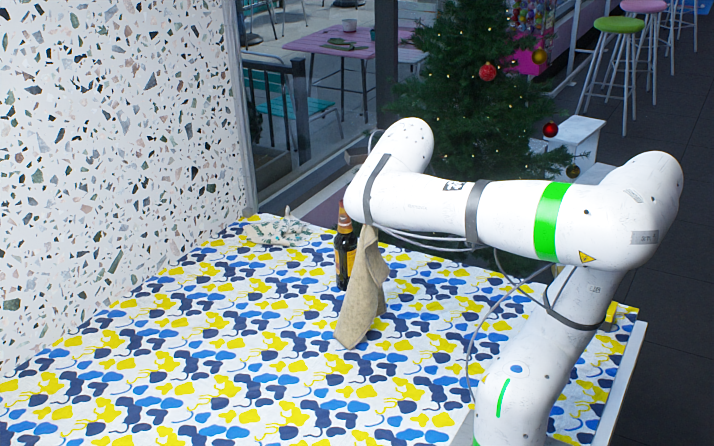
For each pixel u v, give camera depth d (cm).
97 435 146.7
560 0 687.6
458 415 148.9
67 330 178.7
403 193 115.1
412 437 143.7
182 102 196.7
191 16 192.2
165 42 185.9
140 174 188.8
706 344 282.5
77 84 164.3
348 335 167.6
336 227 283.5
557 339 129.3
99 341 175.5
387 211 117.1
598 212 95.7
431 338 172.8
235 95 215.1
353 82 621.1
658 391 259.0
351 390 156.8
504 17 253.8
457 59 243.2
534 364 123.7
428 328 176.4
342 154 343.8
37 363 168.5
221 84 209.7
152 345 173.5
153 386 159.9
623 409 251.3
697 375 266.2
